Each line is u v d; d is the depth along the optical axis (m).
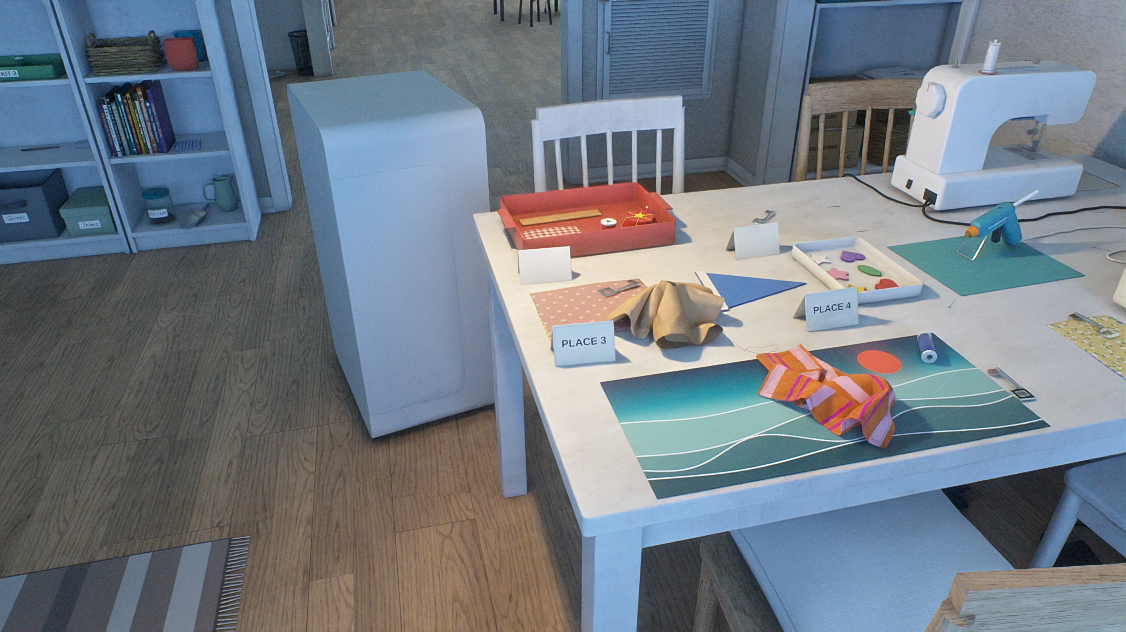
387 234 1.806
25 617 1.604
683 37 3.592
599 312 1.237
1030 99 1.531
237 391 2.307
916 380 1.068
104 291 2.863
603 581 0.932
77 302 2.790
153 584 1.677
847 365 1.102
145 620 1.596
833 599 0.971
